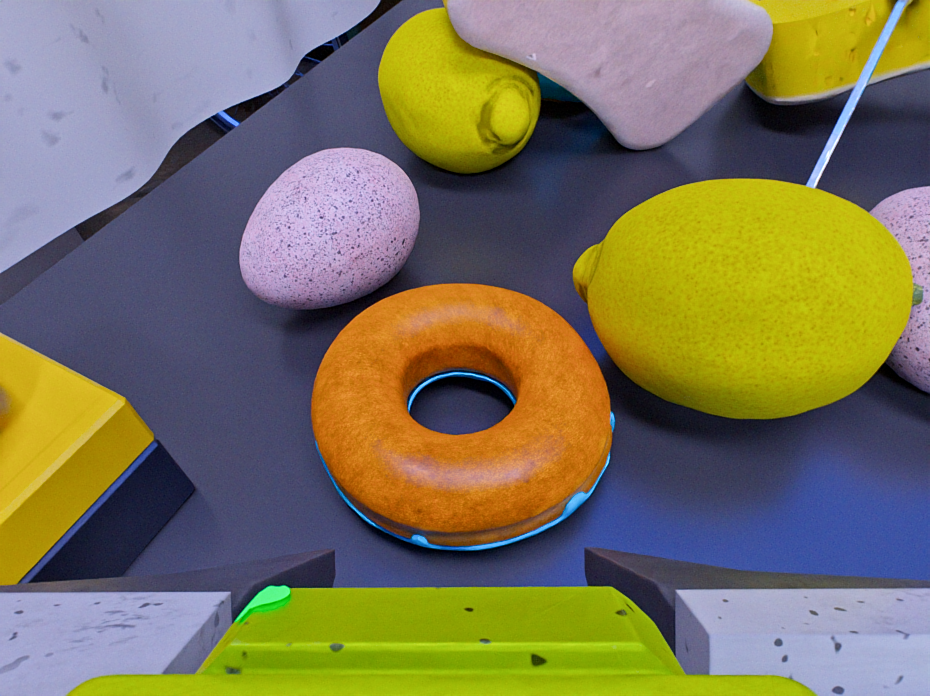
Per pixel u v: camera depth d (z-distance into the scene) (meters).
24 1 0.267
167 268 0.299
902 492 0.197
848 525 0.192
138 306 0.283
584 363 0.201
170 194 0.339
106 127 0.317
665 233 0.183
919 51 0.288
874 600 0.074
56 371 0.188
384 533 0.203
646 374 0.197
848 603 0.073
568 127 0.347
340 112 0.379
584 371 0.198
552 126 0.349
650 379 0.197
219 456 0.228
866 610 0.071
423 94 0.281
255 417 0.237
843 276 0.165
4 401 0.182
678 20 0.264
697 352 0.179
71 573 0.182
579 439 0.183
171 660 0.064
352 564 0.197
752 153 0.317
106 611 0.075
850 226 0.171
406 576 0.193
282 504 0.213
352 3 0.449
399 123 0.303
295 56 0.421
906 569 0.182
